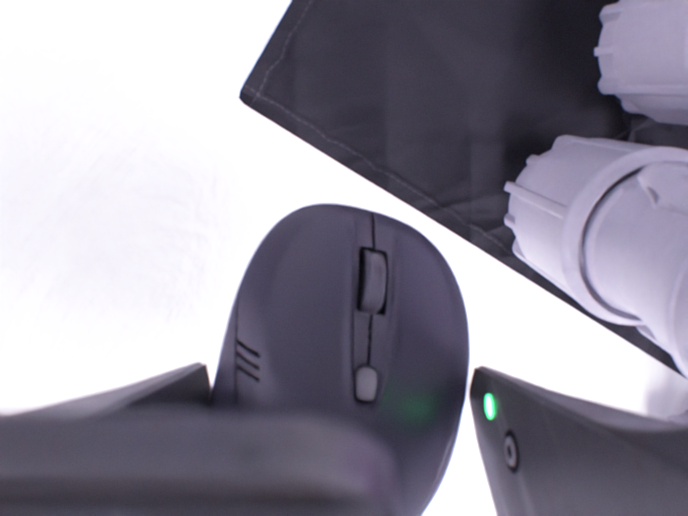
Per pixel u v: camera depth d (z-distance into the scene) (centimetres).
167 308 25.8
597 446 8.0
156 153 24.0
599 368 28.5
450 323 14.8
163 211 24.7
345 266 14.2
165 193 24.5
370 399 13.0
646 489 6.8
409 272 14.9
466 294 26.9
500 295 27.0
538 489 10.2
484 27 23.6
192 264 25.4
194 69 23.2
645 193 17.2
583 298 19.4
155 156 24.0
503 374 12.8
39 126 23.3
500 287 26.9
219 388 13.3
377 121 24.3
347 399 12.9
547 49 24.1
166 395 11.4
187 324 26.1
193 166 24.3
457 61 23.9
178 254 25.2
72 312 25.5
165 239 25.0
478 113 24.6
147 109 23.5
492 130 24.8
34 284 25.0
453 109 24.4
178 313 25.9
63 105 23.2
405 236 15.5
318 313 13.6
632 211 17.0
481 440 13.7
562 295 27.2
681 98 19.0
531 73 24.3
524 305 27.3
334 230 14.8
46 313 25.4
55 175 23.9
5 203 24.0
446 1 23.3
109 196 24.3
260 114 23.8
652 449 6.8
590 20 23.9
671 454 6.5
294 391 12.8
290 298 13.6
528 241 22.0
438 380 14.1
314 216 14.9
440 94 24.2
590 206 18.3
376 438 12.9
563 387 28.7
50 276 25.0
